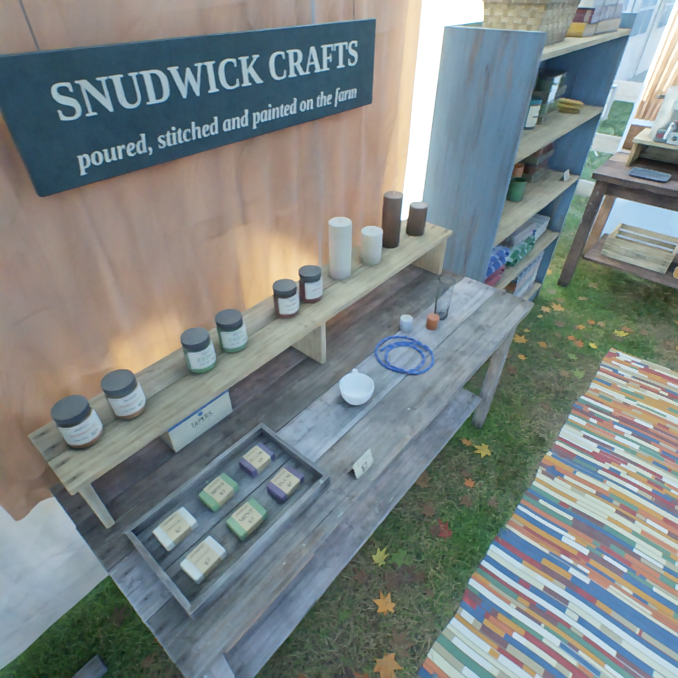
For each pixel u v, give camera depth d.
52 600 1.486
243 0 1.066
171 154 1.052
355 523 1.609
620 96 3.759
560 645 1.499
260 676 1.431
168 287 1.265
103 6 0.867
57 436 1.012
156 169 1.087
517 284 2.626
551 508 1.883
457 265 2.059
